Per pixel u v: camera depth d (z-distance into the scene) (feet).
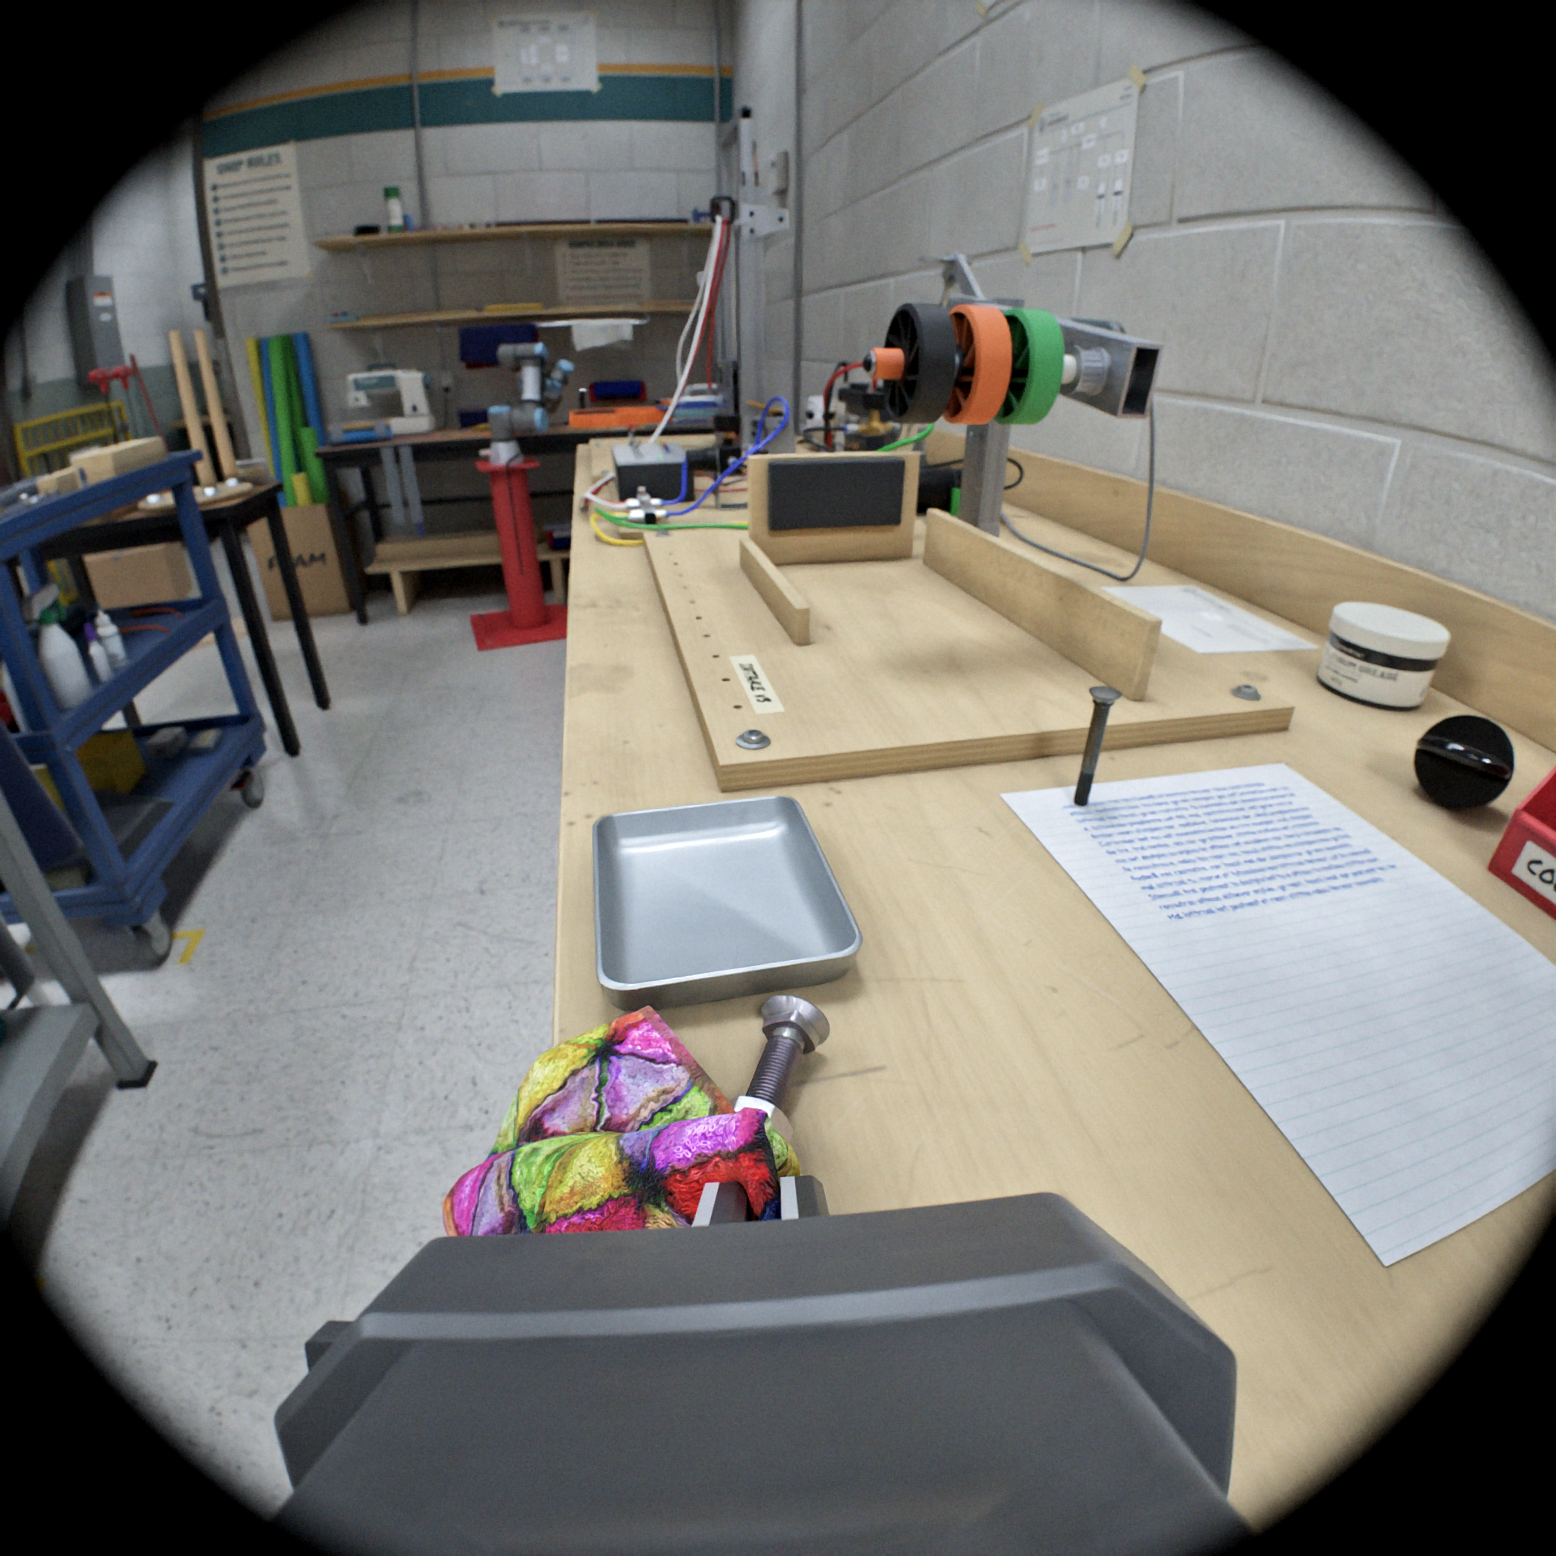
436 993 4.600
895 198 5.335
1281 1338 0.642
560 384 9.642
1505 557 1.812
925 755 1.585
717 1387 0.236
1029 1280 0.275
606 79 9.537
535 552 10.026
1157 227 2.905
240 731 6.274
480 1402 0.230
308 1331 2.863
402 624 10.731
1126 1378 0.220
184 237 14.989
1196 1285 0.697
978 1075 0.934
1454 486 1.927
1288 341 2.404
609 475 4.701
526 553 9.900
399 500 9.963
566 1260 0.317
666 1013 1.024
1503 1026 0.951
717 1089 0.819
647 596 2.693
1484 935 1.118
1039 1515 0.167
